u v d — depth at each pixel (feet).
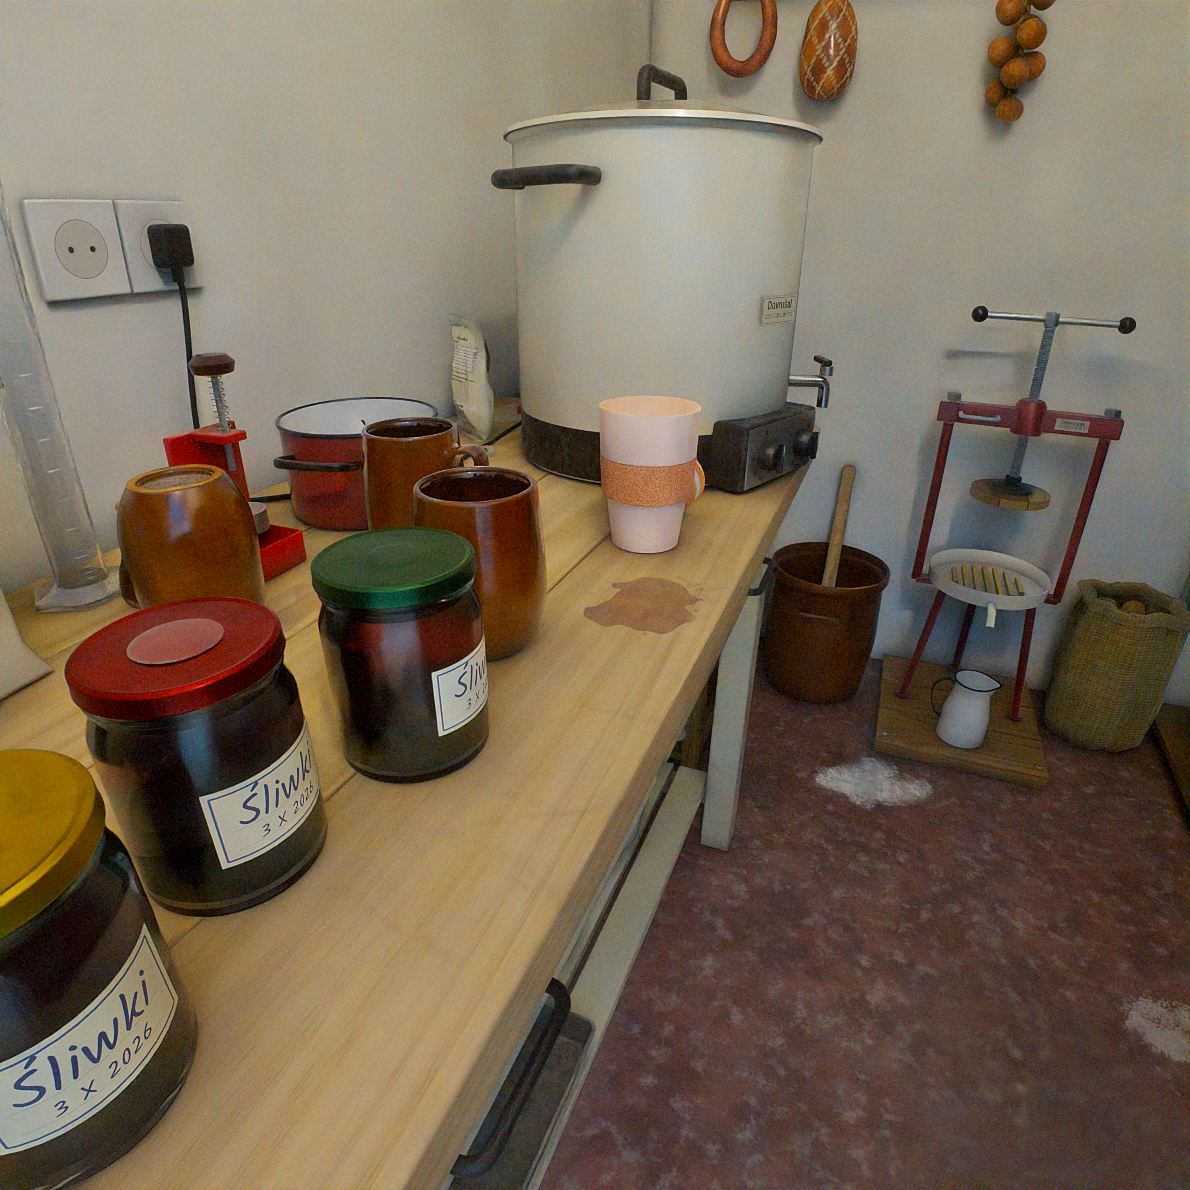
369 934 0.992
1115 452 5.628
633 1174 3.108
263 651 0.938
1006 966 4.047
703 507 2.604
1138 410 5.446
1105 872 4.661
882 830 5.054
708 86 5.680
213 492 1.580
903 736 5.822
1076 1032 3.663
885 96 5.254
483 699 1.322
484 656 1.314
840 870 4.728
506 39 3.820
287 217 2.714
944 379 5.914
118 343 2.193
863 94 5.303
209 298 2.469
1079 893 4.510
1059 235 5.191
